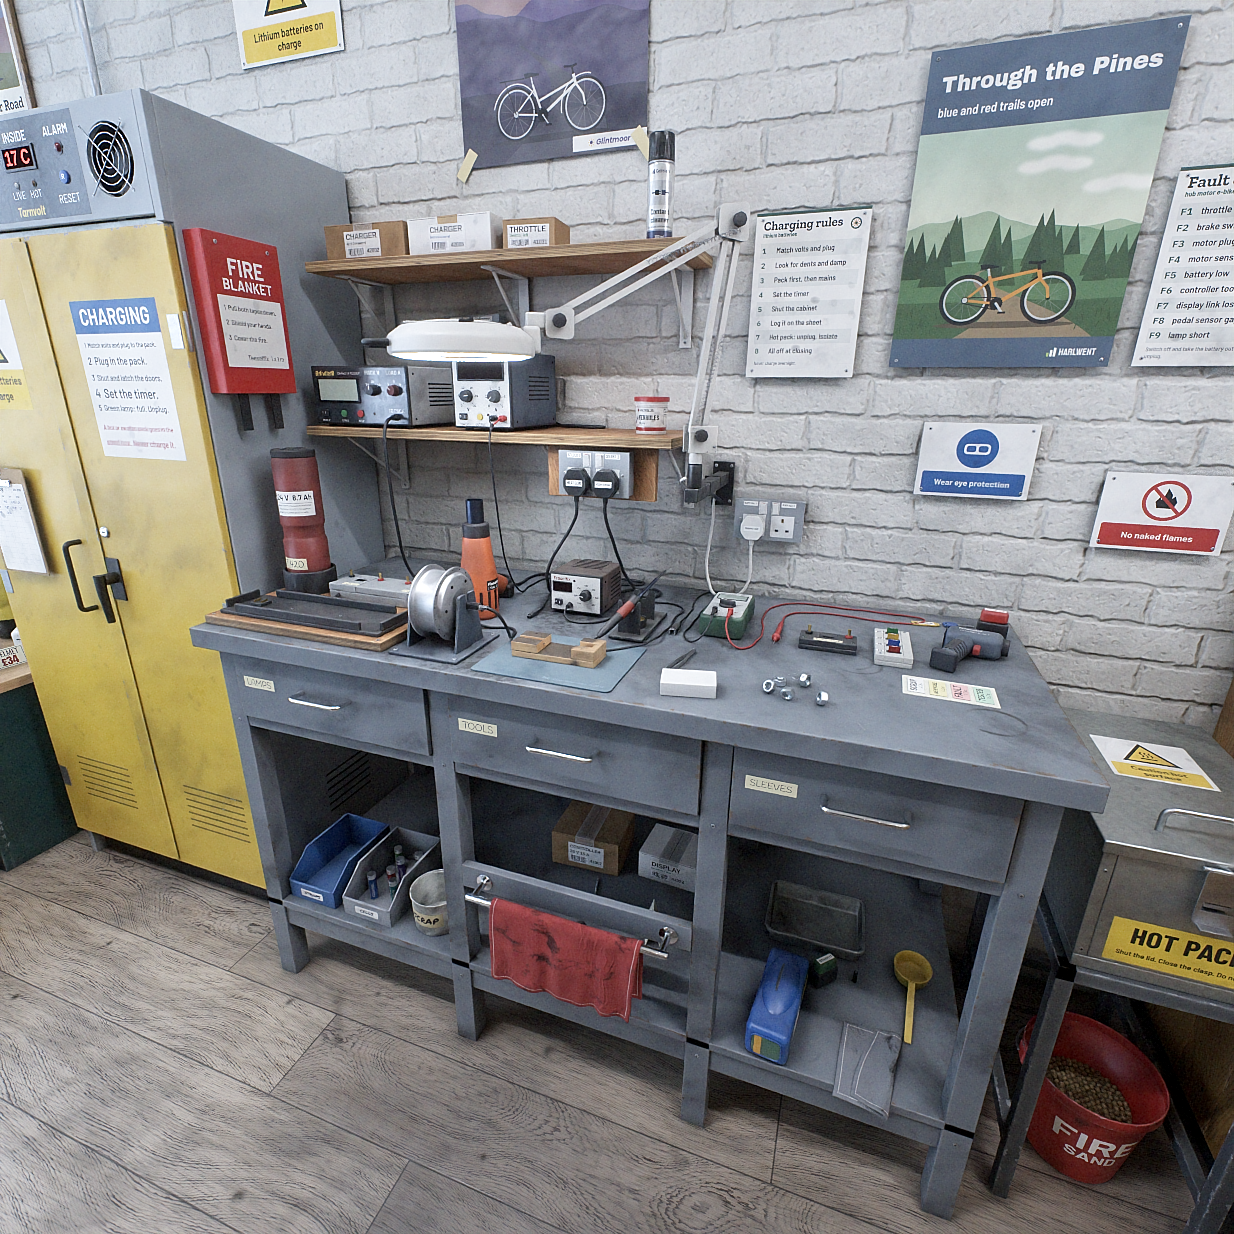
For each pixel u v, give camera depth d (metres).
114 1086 1.316
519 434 1.315
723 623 1.236
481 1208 1.126
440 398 1.495
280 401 1.421
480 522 1.290
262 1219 1.108
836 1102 1.126
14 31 1.740
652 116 1.305
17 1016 1.459
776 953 1.287
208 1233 1.089
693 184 1.316
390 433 1.418
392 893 1.467
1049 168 1.110
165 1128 1.242
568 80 1.331
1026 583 1.326
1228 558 1.201
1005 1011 0.959
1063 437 1.231
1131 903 0.929
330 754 1.744
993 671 1.113
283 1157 1.197
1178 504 1.189
